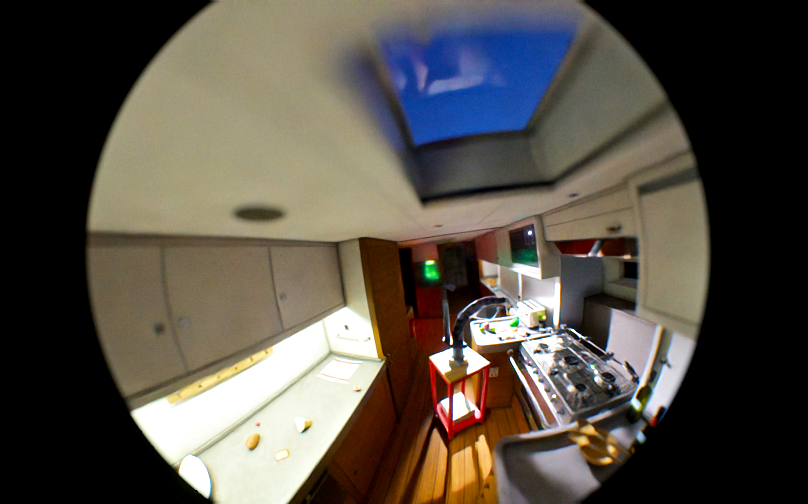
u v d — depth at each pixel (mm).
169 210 172
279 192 297
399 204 532
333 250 1276
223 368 361
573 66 153
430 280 4019
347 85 116
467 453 724
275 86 83
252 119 109
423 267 4068
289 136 157
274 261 744
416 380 1861
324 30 50
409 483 543
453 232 1839
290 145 174
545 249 1020
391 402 1185
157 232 217
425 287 4063
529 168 505
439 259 4055
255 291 609
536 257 1092
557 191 457
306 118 133
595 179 317
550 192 480
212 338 365
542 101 319
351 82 133
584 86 159
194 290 343
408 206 568
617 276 680
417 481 554
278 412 601
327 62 81
